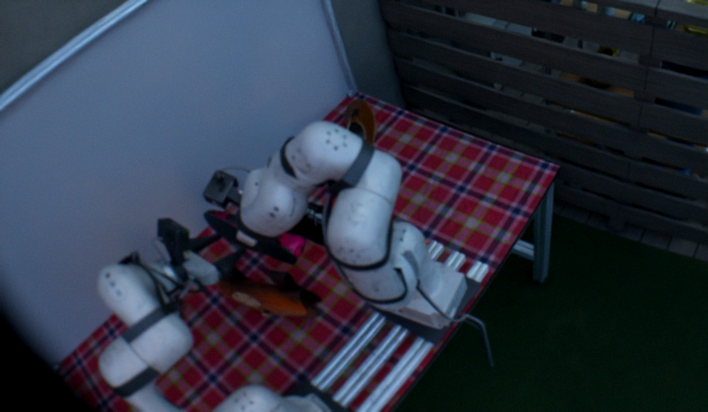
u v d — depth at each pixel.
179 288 0.619
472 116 1.791
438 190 1.207
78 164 0.809
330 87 1.498
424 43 1.725
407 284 0.688
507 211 1.119
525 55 1.474
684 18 1.092
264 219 0.660
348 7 1.638
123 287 0.454
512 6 1.403
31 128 0.705
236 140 1.210
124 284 0.459
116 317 0.856
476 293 0.935
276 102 1.316
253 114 1.250
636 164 1.434
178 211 1.061
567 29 1.329
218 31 1.113
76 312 0.764
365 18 1.722
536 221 1.328
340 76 1.528
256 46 1.224
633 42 1.221
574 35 1.326
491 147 1.310
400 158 1.319
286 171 0.645
